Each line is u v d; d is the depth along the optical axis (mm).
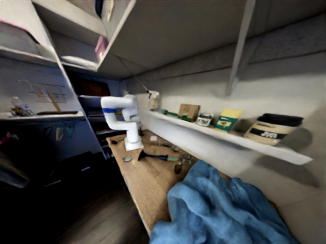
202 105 432
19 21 624
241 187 355
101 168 1210
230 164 420
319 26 177
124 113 552
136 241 626
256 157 336
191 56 379
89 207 786
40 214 714
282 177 299
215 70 347
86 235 631
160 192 334
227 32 238
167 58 418
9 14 594
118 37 301
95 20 842
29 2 487
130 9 203
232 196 325
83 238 617
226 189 345
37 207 754
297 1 157
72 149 1237
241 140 249
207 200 315
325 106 207
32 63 724
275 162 300
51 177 936
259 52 243
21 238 593
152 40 300
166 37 279
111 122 467
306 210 255
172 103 584
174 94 546
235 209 254
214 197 305
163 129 767
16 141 671
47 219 690
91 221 702
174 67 465
